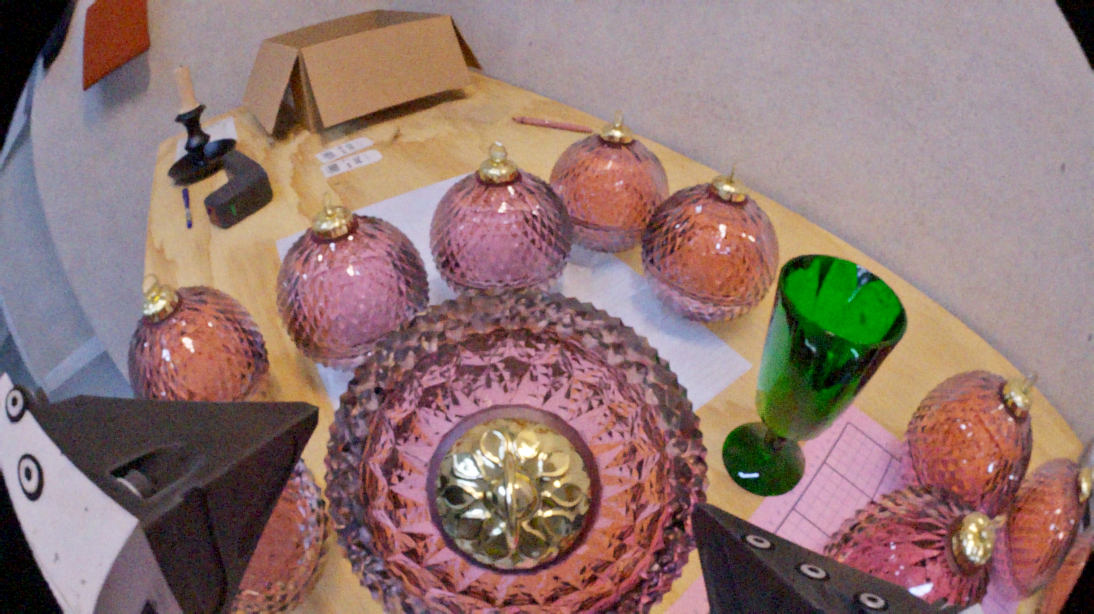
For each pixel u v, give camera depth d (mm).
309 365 354
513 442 82
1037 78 225
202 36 826
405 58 721
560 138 694
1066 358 302
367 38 673
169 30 732
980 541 126
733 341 396
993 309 393
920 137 399
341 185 575
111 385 1284
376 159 630
